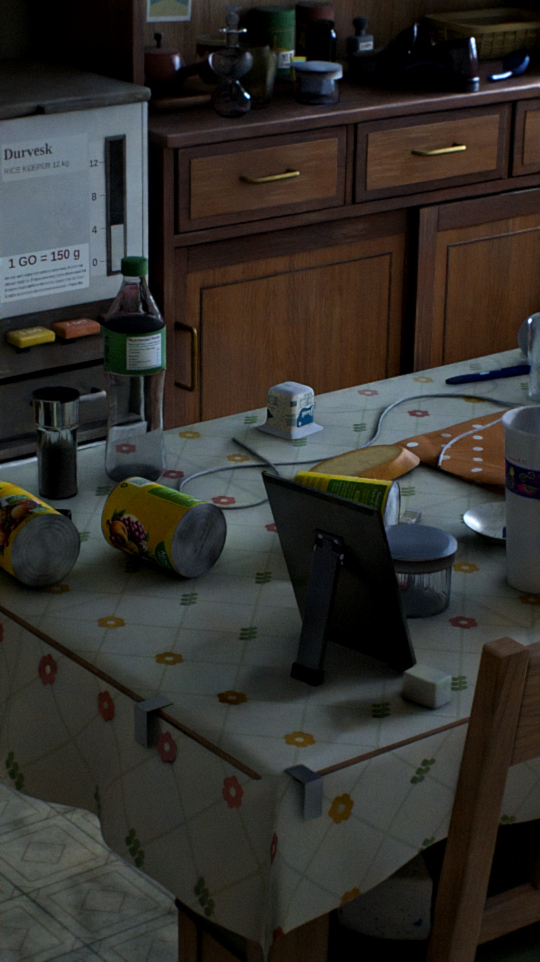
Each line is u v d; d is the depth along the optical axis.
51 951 2.737
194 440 2.477
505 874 2.114
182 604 2.048
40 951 2.737
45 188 3.460
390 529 2.057
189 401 3.827
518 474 2.045
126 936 2.772
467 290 4.138
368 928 2.001
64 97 3.425
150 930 2.786
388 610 1.881
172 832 1.822
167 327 3.708
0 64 3.688
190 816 1.807
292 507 1.883
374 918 1.994
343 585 1.904
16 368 3.534
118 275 3.599
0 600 2.050
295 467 2.400
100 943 2.756
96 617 2.017
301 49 4.149
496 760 1.682
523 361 2.776
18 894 2.861
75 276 3.546
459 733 1.837
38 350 3.550
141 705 1.847
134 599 2.057
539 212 4.191
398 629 1.889
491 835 1.722
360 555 1.859
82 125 3.468
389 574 1.848
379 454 2.371
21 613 2.023
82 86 3.513
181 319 3.757
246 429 2.515
